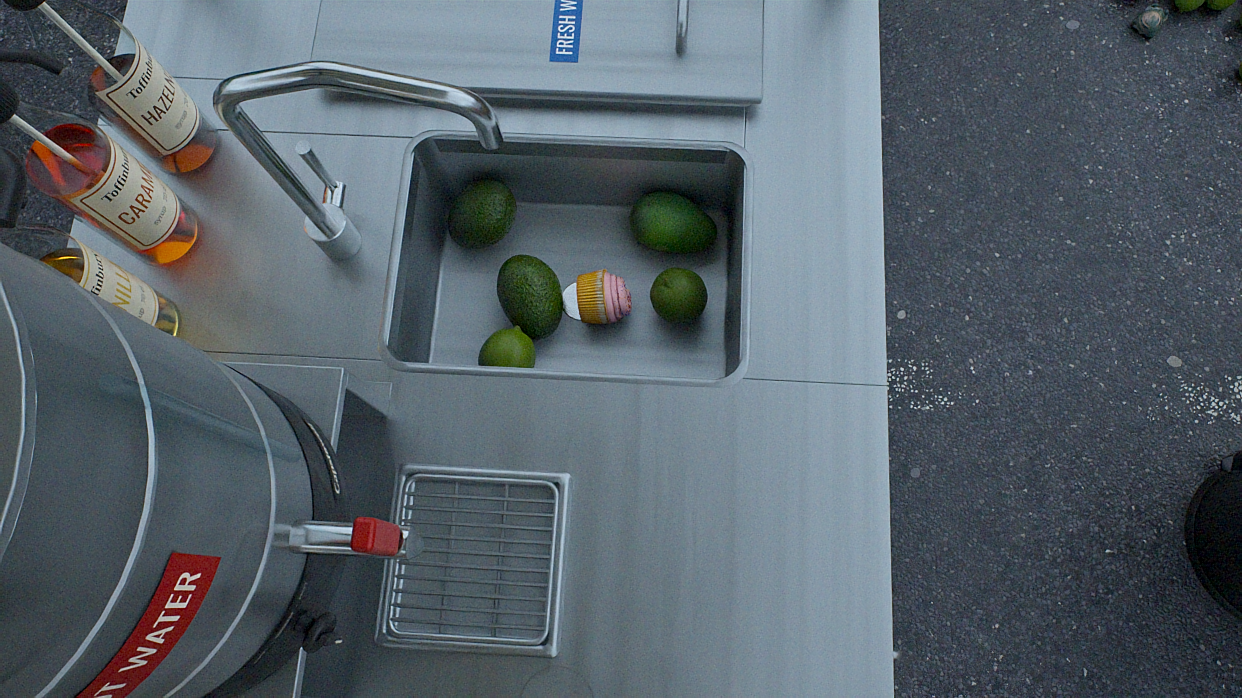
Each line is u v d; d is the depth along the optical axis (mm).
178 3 957
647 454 812
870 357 832
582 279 959
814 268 857
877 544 785
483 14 917
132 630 412
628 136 901
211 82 929
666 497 800
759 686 755
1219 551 1583
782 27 932
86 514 356
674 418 820
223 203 891
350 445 820
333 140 907
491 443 818
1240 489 1570
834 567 780
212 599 475
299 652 647
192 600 453
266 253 875
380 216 883
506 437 819
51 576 342
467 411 826
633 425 819
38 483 327
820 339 838
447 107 601
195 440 449
